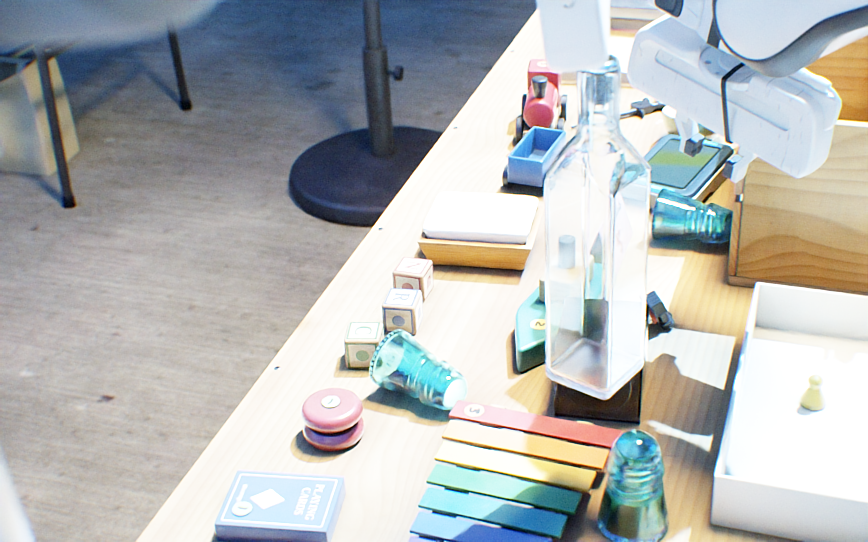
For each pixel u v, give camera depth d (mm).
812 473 1028
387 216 1446
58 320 2658
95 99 3687
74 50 4044
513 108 1691
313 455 1082
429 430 1104
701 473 1039
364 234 2918
